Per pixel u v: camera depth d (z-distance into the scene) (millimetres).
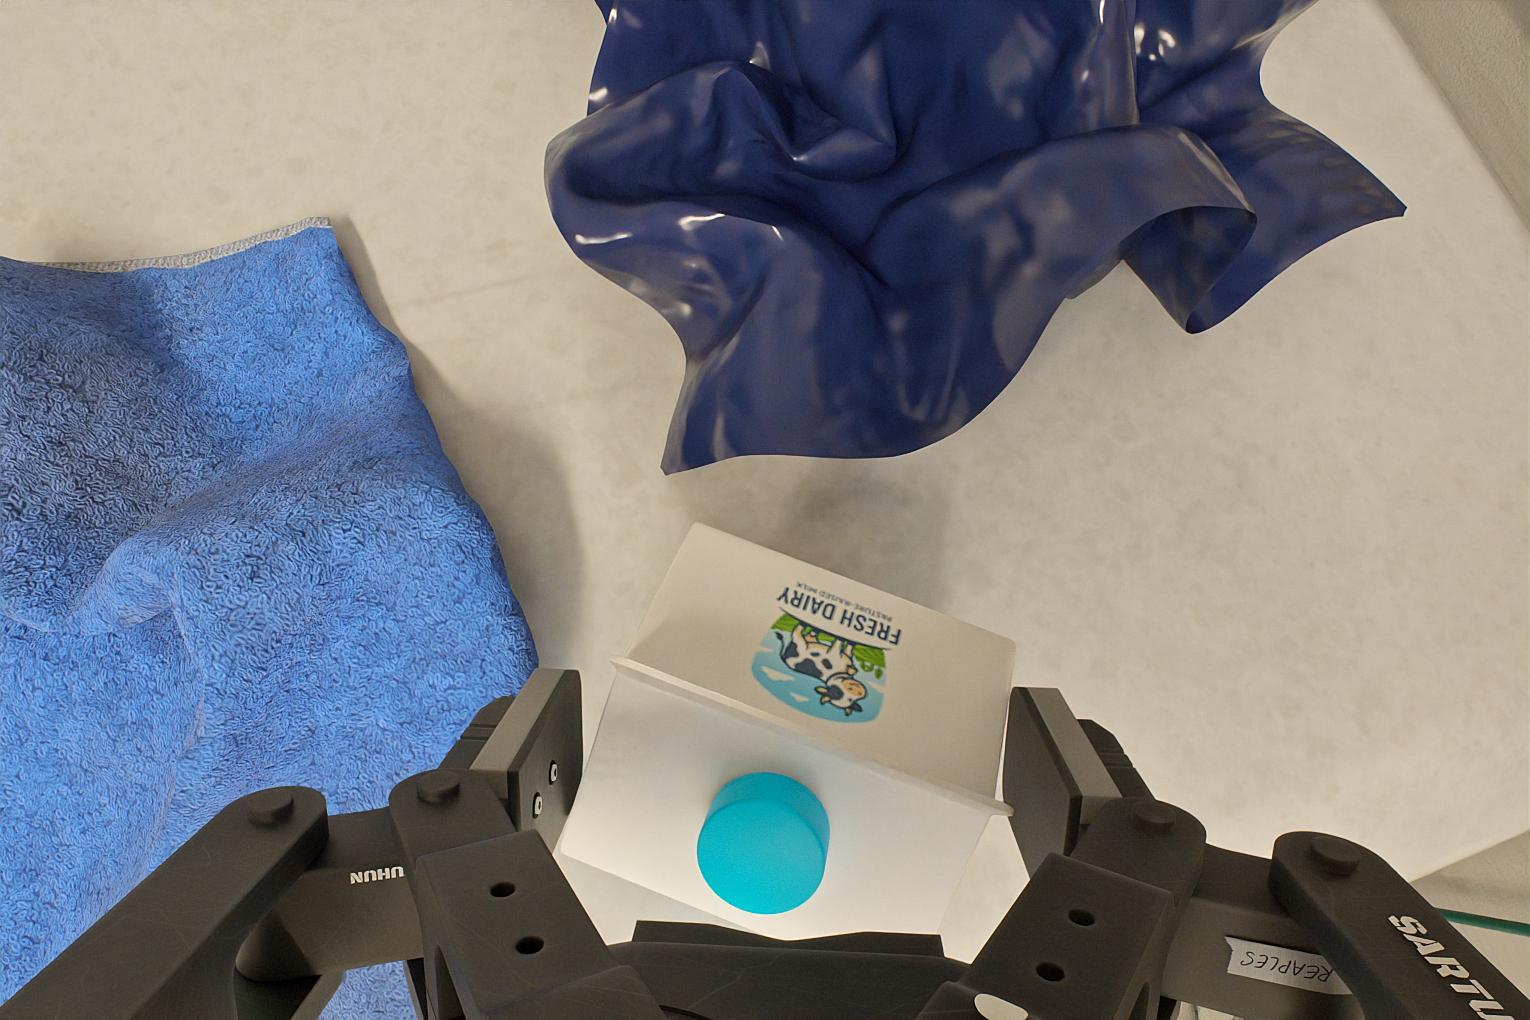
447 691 216
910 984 92
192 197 284
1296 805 247
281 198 284
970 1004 78
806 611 166
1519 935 684
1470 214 293
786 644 161
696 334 265
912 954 97
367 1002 209
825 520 263
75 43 297
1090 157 214
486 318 276
